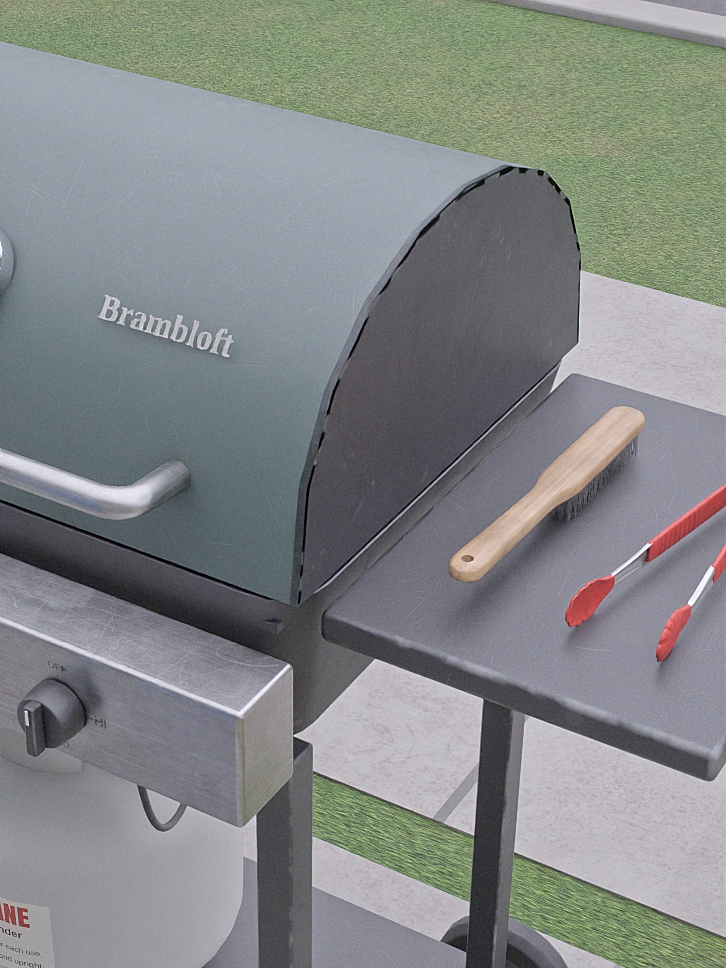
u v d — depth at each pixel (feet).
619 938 7.252
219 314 4.201
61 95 4.786
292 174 4.422
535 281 4.856
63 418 4.345
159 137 4.591
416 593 4.324
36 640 4.335
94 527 4.413
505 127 14.127
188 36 15.670
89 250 4.374
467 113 14.348
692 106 14.562
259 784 4.277
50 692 4.326
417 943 6.609
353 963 6.525
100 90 4.824
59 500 4.128
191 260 4.275
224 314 4.197
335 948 6.582
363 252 4.187
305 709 4.584
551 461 4.816
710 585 4.303
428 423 4.525
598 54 15.495
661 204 13.007
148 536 4.339
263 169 4.446
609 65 15.284
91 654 4.274
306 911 4.840
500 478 4.743
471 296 4.533
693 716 3.973
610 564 4.436
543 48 15.589
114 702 4.292
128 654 4.275
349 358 4.068
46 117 4.697
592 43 15.715
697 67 15.286
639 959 7.163
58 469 4.150
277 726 4.273
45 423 4.379
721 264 12.233
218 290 4.224
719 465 4.815
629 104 14.570
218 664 4.250
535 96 14.673
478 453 4.873
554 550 4.480
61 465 4.398
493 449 4.864
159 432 4.226
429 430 4.542
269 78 14.889
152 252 4.316
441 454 4.645
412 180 4.376
